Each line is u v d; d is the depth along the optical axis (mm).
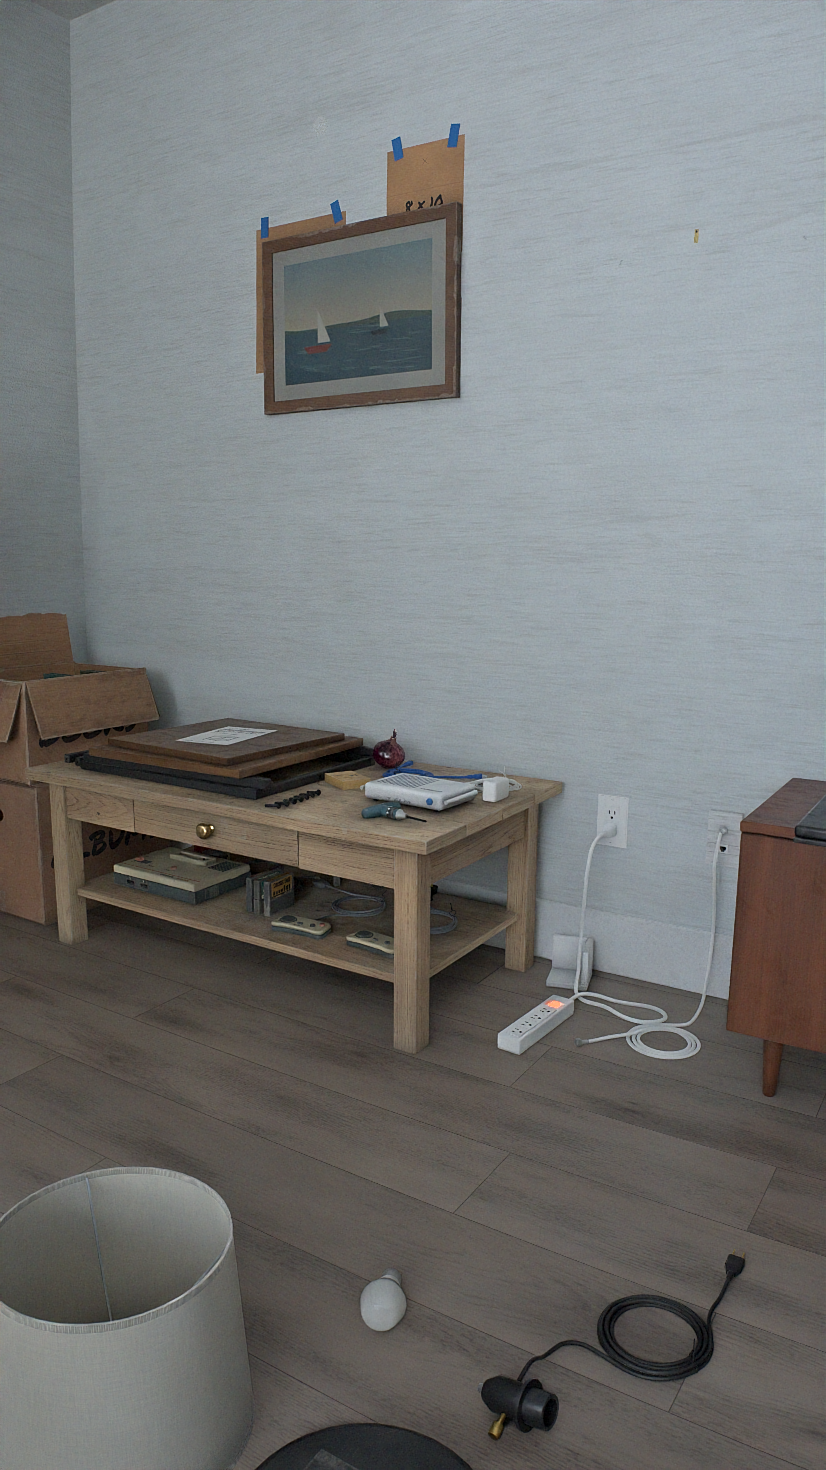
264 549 2615
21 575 2818
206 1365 945
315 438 2478
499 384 2194
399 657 2438
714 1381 1096
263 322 2482
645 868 2175
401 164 2241
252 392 2563
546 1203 1425
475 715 2348
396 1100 1705
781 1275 1268
